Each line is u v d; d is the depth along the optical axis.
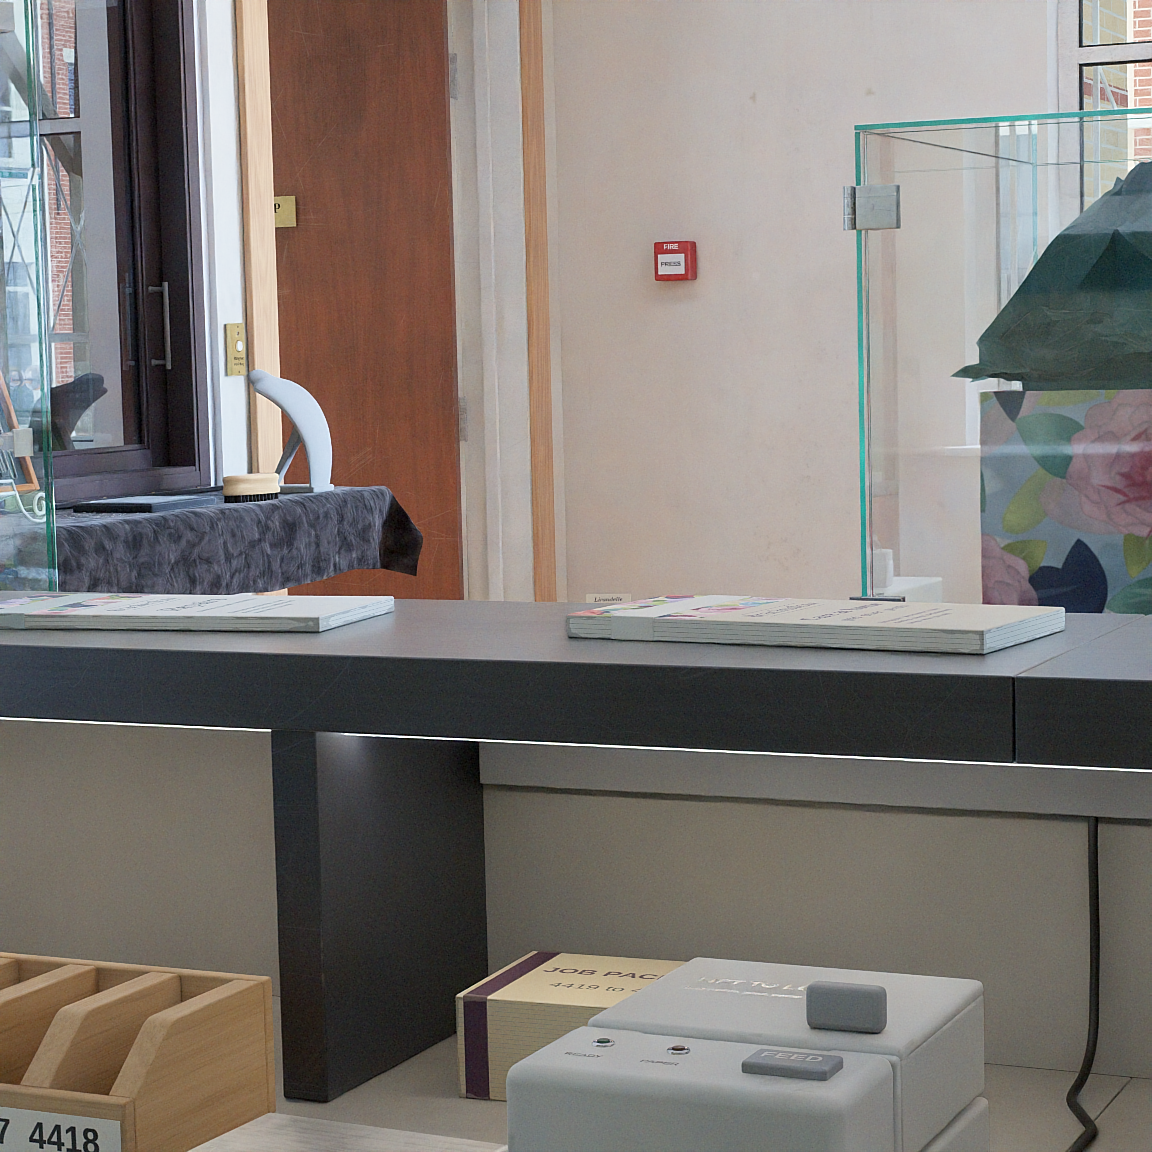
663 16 5.931
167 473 4.655
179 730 1.482
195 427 4.734
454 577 6.014
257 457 4.889
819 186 5.814
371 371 6.055
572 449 6.124
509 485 5.989
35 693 1.272
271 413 4.926
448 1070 1.312
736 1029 0.924
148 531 4.046
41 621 1.341
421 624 1.320
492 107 5.919
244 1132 1.073
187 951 1.494
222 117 4.791
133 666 1.247
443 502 6.008
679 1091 0.859
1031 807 1.257
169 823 1.491
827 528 5.879
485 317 5.962
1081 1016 1.278
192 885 1.488
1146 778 1.232
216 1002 1.171
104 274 4.605
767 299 5.889
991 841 1.289
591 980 1.282
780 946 1.341
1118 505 2.134
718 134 5.902
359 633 1.286
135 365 4.695
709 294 5.946
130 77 4.655
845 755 1.102
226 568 4.232
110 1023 1.175
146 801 1.496
